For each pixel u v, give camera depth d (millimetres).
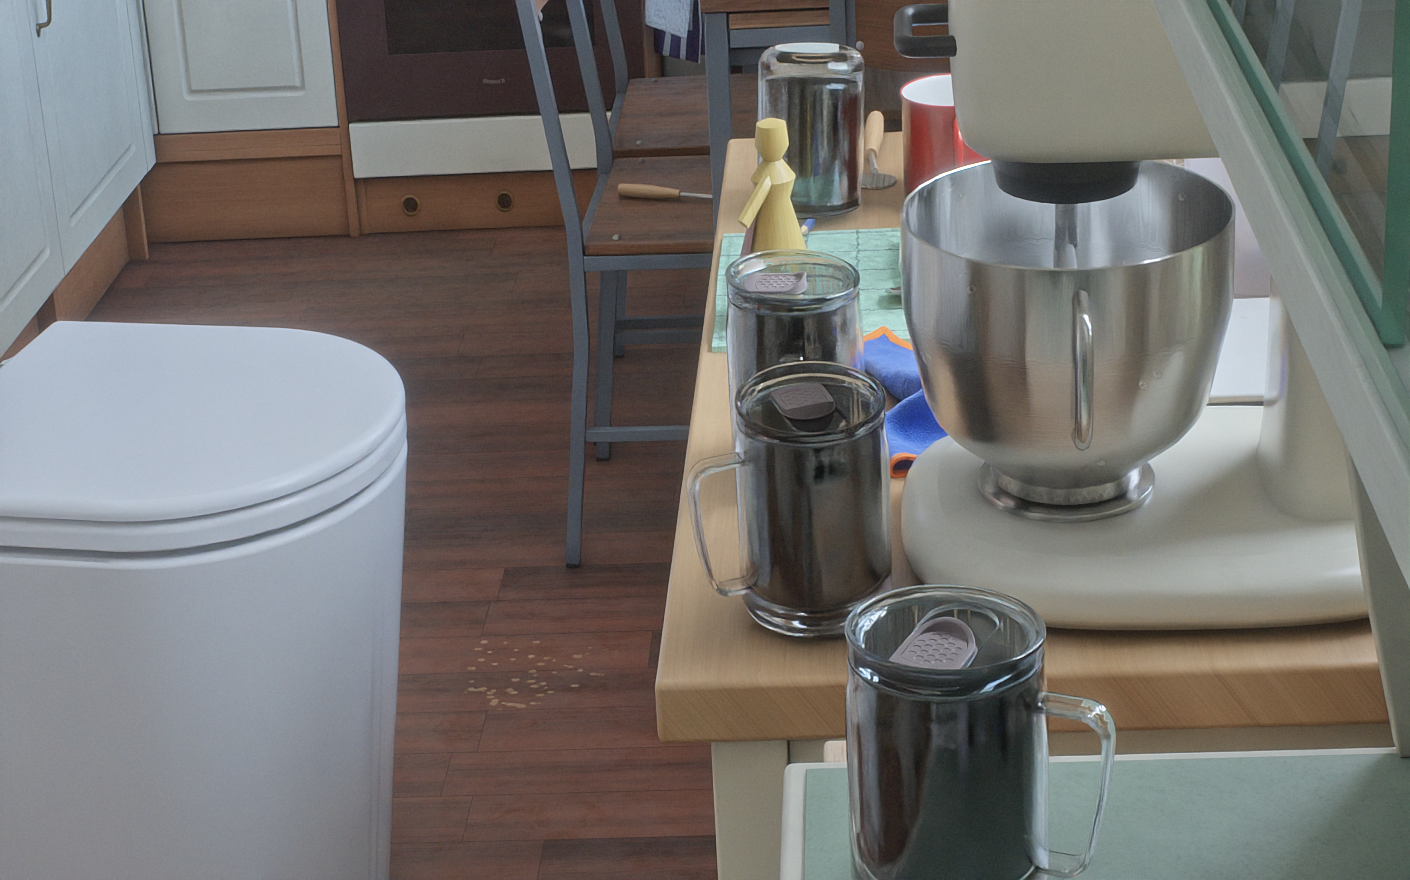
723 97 3218
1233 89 659
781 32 3185
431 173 4850
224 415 2563
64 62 4328
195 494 2393
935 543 1464
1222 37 690
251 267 4784
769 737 1412
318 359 2687
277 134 4847
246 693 2482
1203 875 1129
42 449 2511
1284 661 1385
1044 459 1425
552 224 4897
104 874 2585
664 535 3639
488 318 4468
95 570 2414
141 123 4786
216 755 2503
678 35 4789
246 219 4917
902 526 1511
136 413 2581
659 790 3016
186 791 2518
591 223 3525
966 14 1378
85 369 2700
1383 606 1180
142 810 2535
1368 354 490
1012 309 1385
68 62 4350
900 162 2215
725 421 1726
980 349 1404
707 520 1587
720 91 3215
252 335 2763
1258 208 610
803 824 1190
